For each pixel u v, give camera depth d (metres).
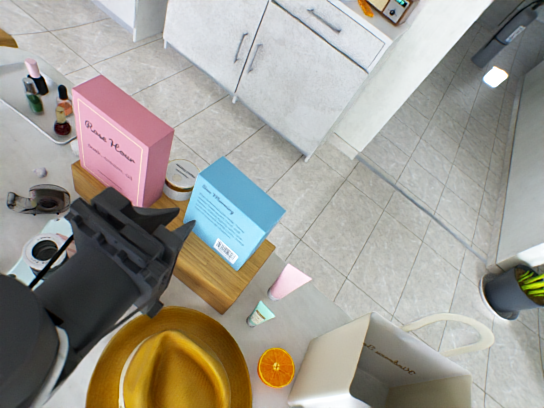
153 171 0.546
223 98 2.124
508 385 1.787
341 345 0.571
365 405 0.467
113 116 0.483
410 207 2.248
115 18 2.120
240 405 0.596
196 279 0.628
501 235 2.333
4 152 0.678
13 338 0.141
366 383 0.710
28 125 0.728
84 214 0.228
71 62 1.824
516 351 1.935
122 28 2.123
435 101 3.219
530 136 3.030
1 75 0.766
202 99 2.050
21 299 0.149
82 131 0.544
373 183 2.235
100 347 0.567
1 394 0.143
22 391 0.161
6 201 0.631
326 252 1.797
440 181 2.539
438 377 0.608
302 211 1.883
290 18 1.597
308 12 1.513
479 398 1.677
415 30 1.637
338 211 1.986
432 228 2.221
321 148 2.225
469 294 2.034
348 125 2.154
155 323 0.618
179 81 2.058
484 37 5.036
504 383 1.784
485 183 2.784
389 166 2.397
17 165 0.673
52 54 1.804
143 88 1.920
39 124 0.735
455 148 2.890
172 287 0.667
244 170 1.882
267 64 1.815
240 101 2.154
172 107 1.926
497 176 2.928
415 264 1.994
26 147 0.700
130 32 2.123
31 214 0.635
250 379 0.631
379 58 1.511
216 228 0.588
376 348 0.627
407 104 2.970
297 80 1.777
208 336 0.642
